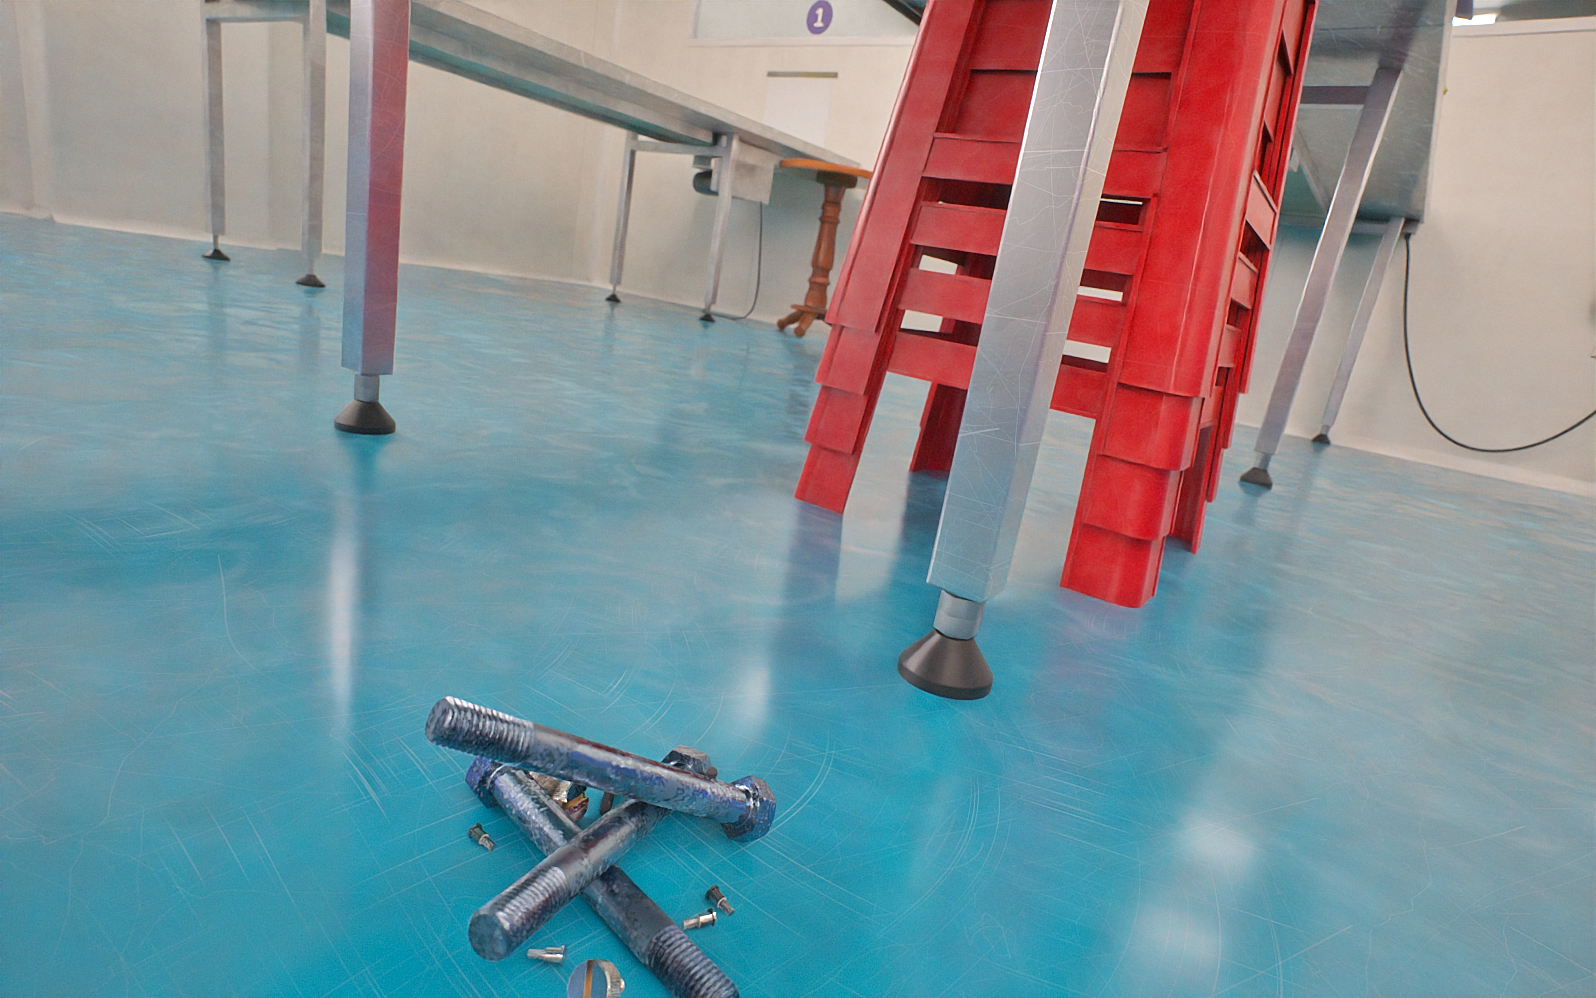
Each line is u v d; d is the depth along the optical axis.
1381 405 2.880
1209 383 0.737
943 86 0.805
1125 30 0.433
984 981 0.304
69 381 0.894
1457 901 0.403
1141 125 0.733
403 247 4.046
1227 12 0.677
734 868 0.339
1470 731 0.609
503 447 0.931
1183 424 0.717
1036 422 0.493
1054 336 0.477
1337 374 2.838
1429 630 0.848
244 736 0.368
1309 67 1.510
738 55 4.203
